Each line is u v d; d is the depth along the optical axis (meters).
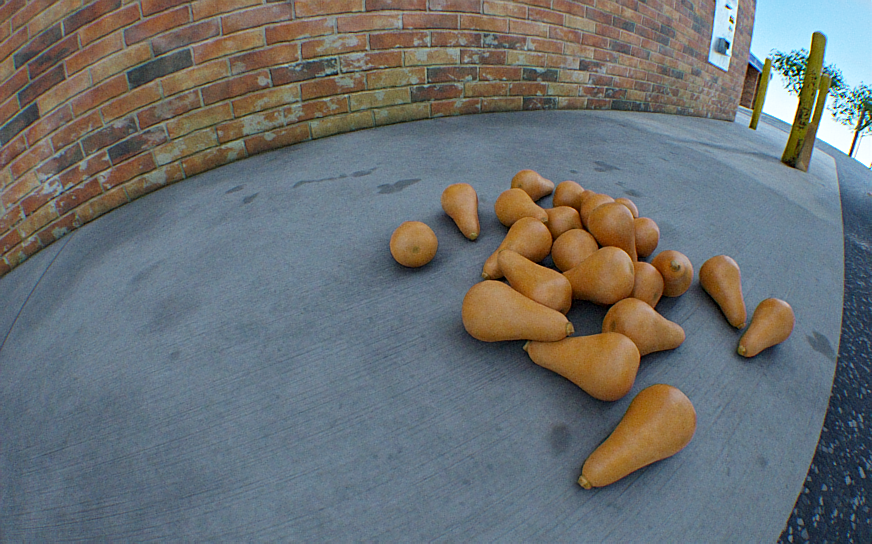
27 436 0.162
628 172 0.840
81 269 0.484
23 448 0.145
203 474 0.223
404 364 0.344
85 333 0.335
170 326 0.369
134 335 0.348
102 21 0.400
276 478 0.236
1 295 0.380
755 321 0.334
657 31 1.578
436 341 0.370
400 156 0.885
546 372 0.336
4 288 0.409
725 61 2.167
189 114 0.787
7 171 0.361
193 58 0.689
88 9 0.334
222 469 0.232
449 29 1.086
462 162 0.838
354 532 0.208
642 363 0.339
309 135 1.078
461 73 1.231
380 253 0.506
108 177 0.698
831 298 0.416
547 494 0.236
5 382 0.199
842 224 0.764
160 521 0.174
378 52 1.020
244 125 0.924
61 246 0.593
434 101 1.254
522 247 0.443
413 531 0.213
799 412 0.253
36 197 0.505
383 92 1.127
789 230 0.642
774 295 0.427
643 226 0.467
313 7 0.804
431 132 1.103
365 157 0.889
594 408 0.299
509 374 0.335
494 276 0.442
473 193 0.553
